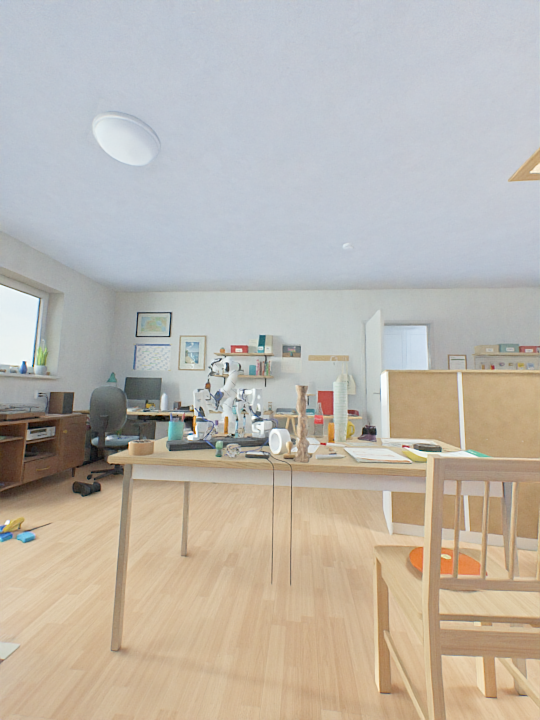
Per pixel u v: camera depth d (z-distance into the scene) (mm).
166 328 5013
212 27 1385
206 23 1370
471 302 4618
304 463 1241
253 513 2695
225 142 2014
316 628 1401
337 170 2245
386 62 1515
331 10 1316
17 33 1429
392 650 1050
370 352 4359
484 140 1963
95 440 3500
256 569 1851
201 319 4985
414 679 1165
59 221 3014
